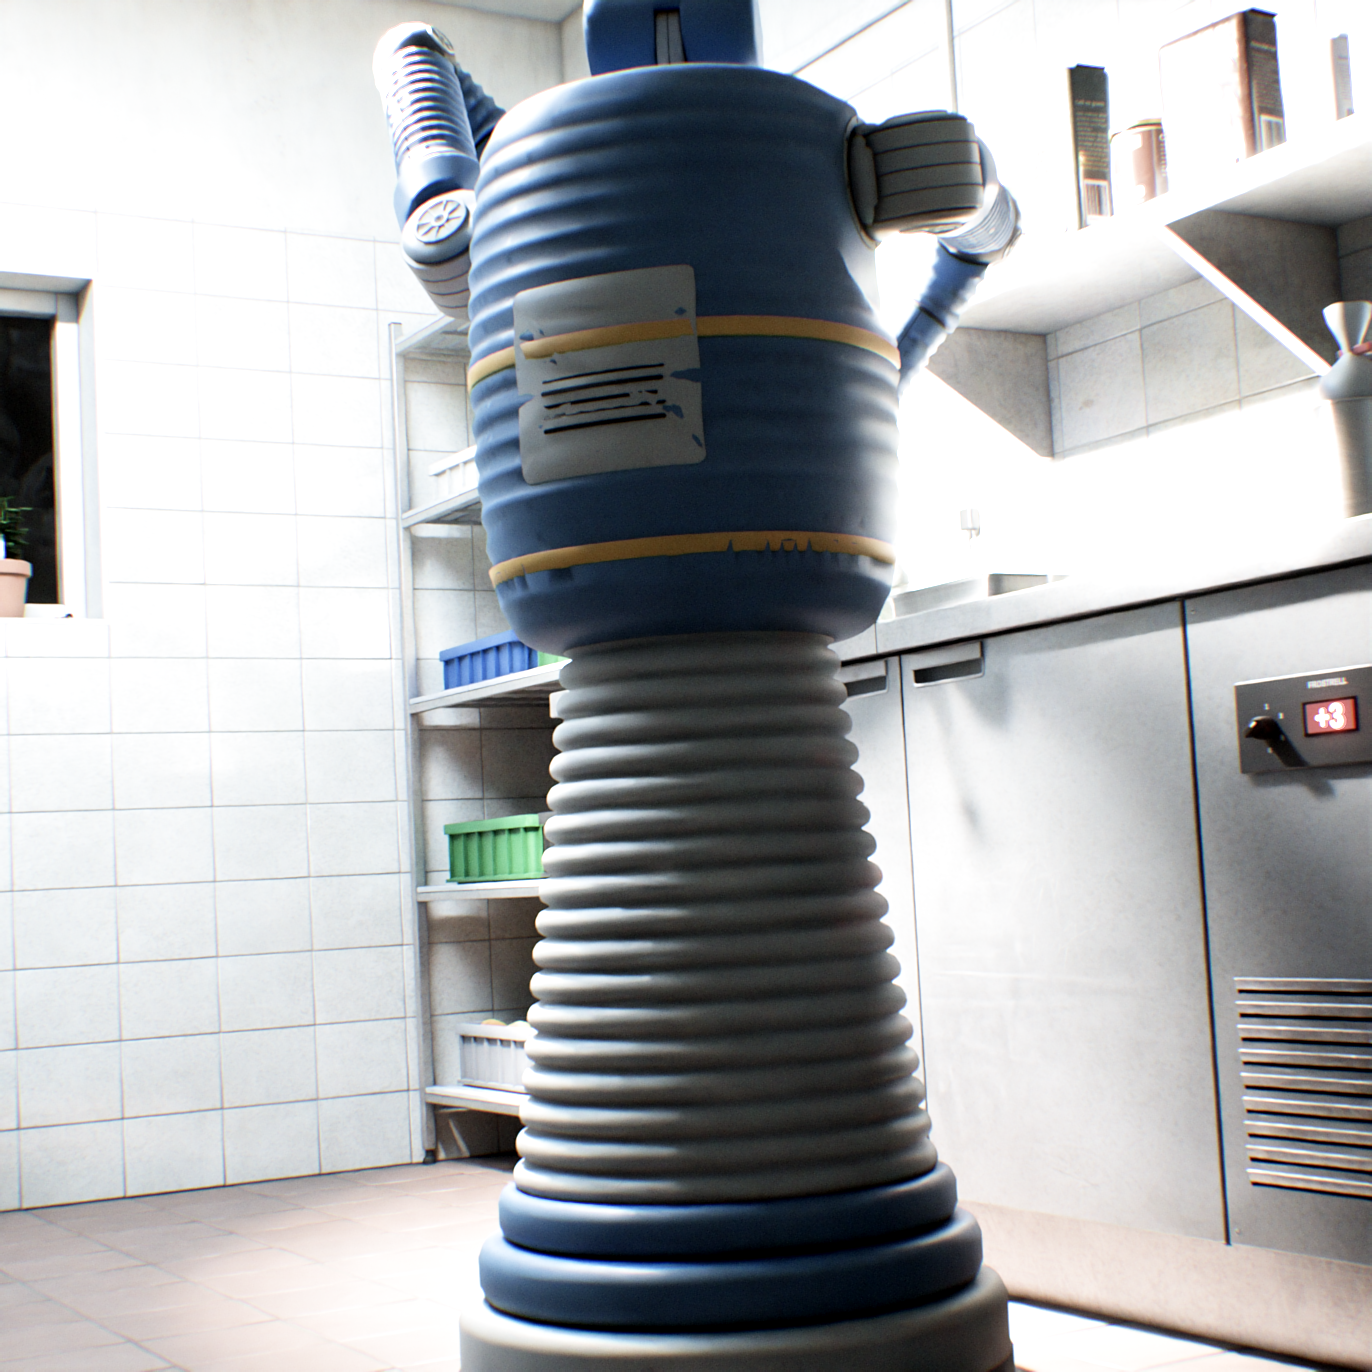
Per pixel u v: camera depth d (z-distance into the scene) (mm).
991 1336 2324
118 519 4567
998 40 3778
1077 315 3543
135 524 4584
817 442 2344
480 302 2468
